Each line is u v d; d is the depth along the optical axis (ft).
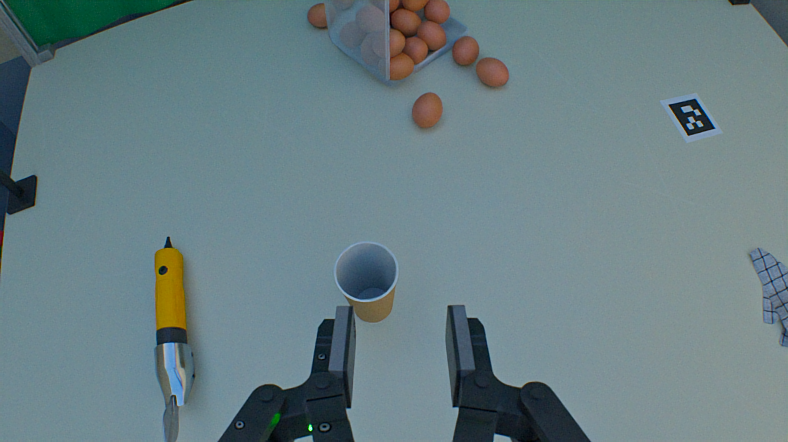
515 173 2.384
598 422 1.868
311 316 2.084
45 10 2.672
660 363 1.965
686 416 1.856
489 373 0.555
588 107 2.567
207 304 2.105
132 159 2.452
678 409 1.872
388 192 2.342
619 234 2.237
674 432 1.829
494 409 0.512
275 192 2.349
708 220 2.264
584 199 2.319
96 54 2.837
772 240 2.210
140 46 2.841
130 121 2.568
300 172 2.396
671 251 2.194
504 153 2.434
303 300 2.115
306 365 1.992
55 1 2.618
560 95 2.601
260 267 2.182
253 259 2.199
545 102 2.579
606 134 2.489
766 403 1.850
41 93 2.713
